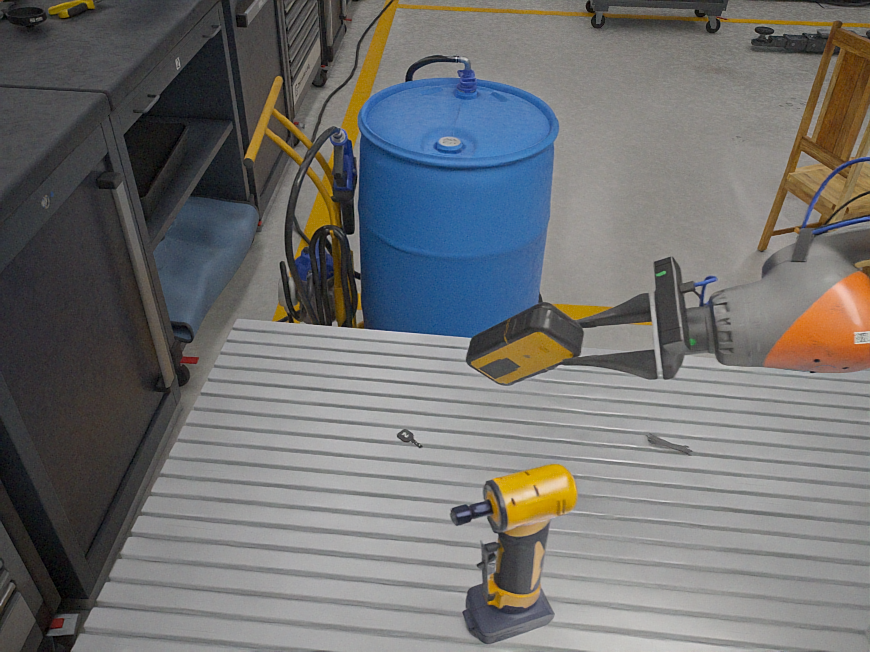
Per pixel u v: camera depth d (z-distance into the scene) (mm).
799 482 1243
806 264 898
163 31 2013
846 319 856
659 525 1154
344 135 1818
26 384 1468
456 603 1041
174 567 1072
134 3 2193
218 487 1185
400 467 1228
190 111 2695
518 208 1820
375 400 1347
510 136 1789
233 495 1174
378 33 5133
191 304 2341
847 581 1091
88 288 1692
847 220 869
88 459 1737
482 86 2068
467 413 1329
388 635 1015
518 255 1909
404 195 1785
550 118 1903
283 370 1403
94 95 1667
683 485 1219
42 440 1537
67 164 1555
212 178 2859
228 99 2658
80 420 1689
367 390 1366
